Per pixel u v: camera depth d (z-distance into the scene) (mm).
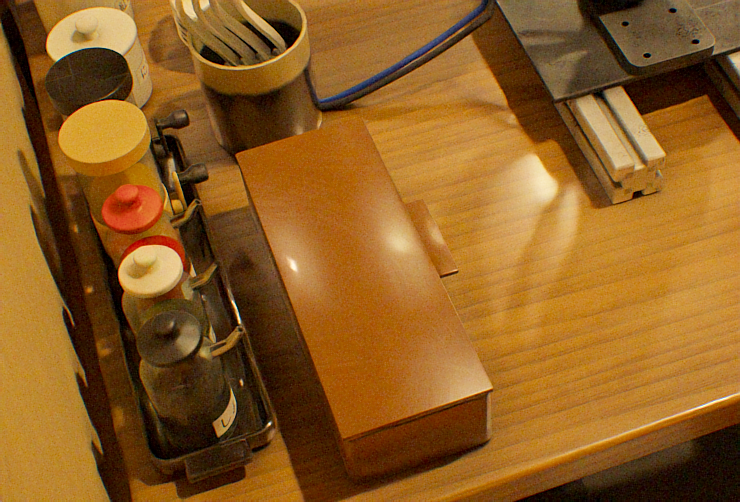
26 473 587
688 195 949
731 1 1014
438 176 986
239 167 935
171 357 770
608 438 824
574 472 833
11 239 782
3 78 1031
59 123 1068
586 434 827
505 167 985
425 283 839
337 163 918
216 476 834
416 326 817
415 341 810
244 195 994
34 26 1155
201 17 938
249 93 958
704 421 840
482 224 951
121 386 888
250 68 939
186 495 827
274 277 938
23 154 998
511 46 1074
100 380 1025
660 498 1578
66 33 1037
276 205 897
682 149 979
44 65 1118
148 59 1109
